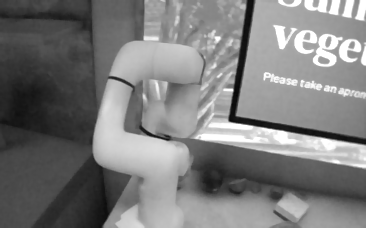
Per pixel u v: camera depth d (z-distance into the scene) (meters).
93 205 1.011
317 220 0.731
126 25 0.763
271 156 0.815
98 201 1.052
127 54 0.549
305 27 0.391
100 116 0.528
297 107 0.452
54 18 0.787
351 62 0.396
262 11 0.396
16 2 0.787
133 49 0.551
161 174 0.501
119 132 0.533
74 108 0.926
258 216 0.741
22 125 1.028
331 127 0.454
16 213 0.676
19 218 0.663
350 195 0.816
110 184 1.077
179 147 0.660
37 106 0.963
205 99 0.783
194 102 0.643
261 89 0.453
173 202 0.563
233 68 0.723
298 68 0.422
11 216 0.664
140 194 0.547
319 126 0.458
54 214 0.749
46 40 0.628
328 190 0.826
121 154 0.504
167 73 0.547
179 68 0.536
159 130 0.655
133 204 0.754
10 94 0.969
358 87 0.411
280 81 0.439
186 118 0.638
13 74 0.922
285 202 0.743
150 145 0.507
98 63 0.839
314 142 0.766
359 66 0.396
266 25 0.404
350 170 0.775
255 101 0.465
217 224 0.711
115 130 0.530
